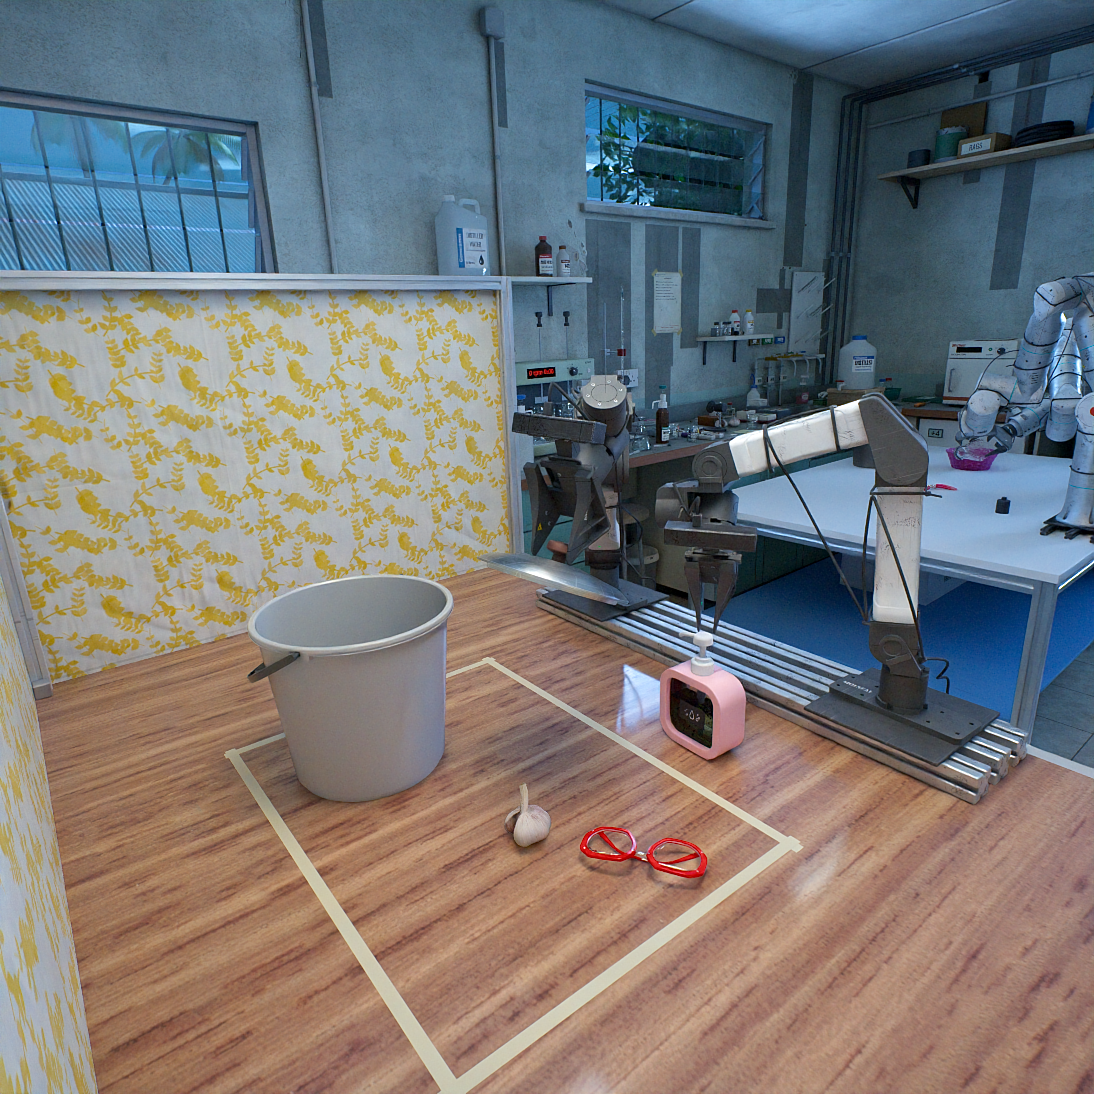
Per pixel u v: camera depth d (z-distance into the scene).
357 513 1.651
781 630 2.811
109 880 0.844
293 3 2.313
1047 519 2.464
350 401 1.585
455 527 1.824
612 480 1.264
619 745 1.075
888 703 1.037
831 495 2.919
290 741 0.970
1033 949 0.703
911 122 4.267
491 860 0.851
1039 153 3.712
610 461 0.964
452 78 2.704
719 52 3.548
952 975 0.679
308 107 2.406
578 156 3.141
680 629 1.376
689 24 3.311
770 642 1.305
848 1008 0.651
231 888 0.824
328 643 1.117
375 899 0.799
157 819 0.949
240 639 1.513
